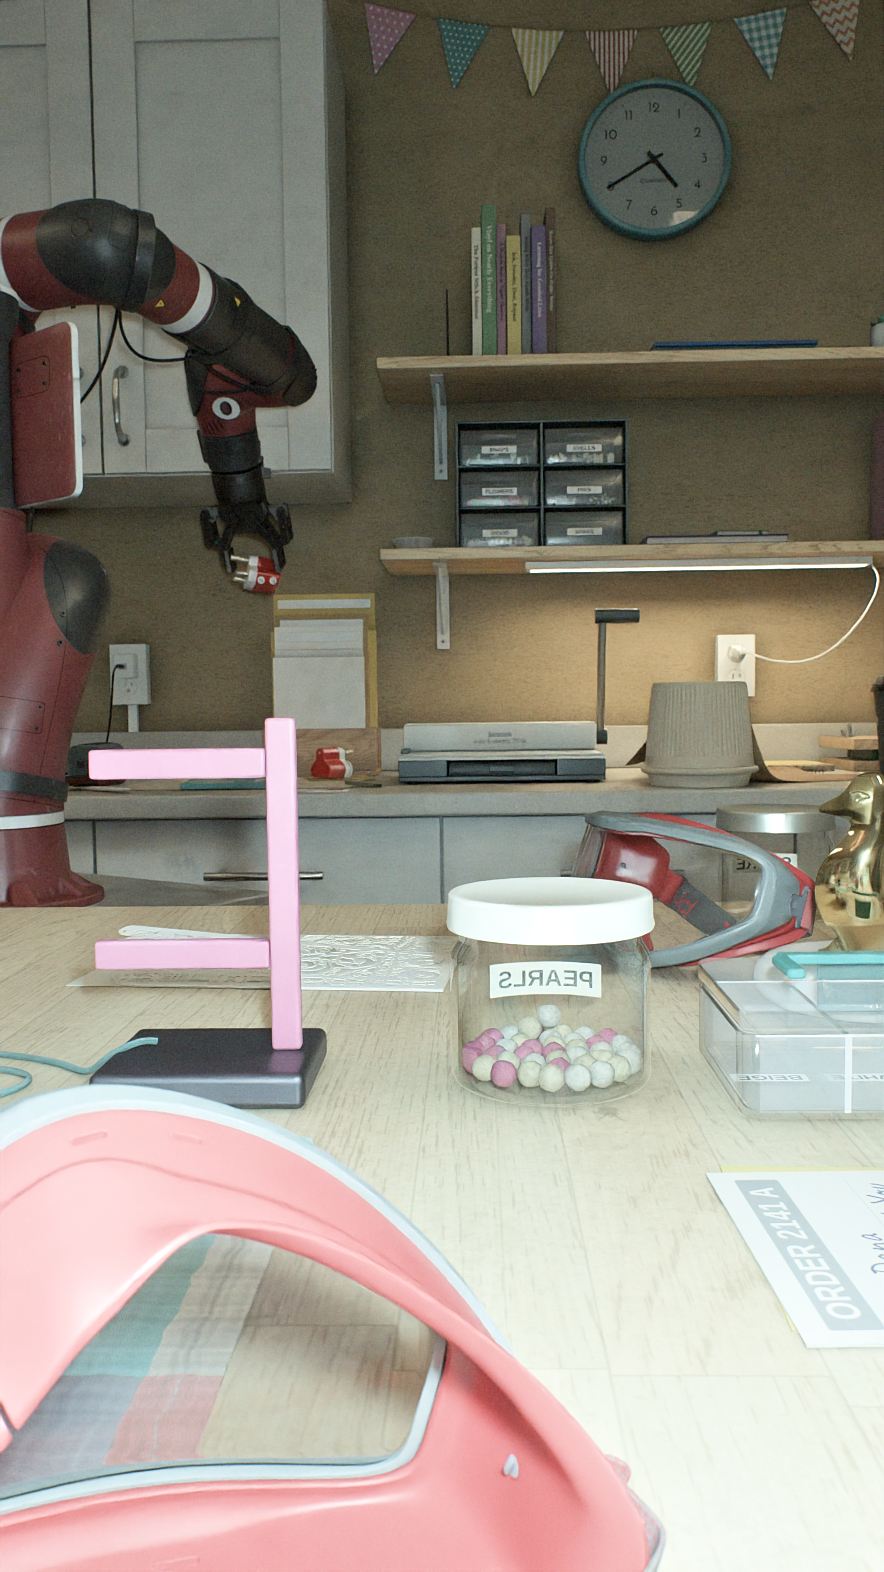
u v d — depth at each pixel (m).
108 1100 0.146
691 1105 0.389
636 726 2.294
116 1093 0.148
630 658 2.323
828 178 2.255
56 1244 0.132
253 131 1.977
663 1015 0.502
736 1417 0.218
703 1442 0.211
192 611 2.342
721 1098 0.395
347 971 0.577
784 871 0.556
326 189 1.978
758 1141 0.356
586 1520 0.155
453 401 2.284
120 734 2.323
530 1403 0.155
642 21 2.247
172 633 2.346
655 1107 0.387
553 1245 0.289
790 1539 0.186
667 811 1.701
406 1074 0.426
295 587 2.333
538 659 2.328
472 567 2.205
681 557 2.097
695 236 2.269
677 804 1.700
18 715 1.172
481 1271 0.276
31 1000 0.543
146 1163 0.143
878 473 2.232
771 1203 0.309
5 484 1.187
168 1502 0.174
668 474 2.298
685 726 1.724
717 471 2.295
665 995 0.537
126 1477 0.174
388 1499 0.183
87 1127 0.143
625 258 2.275
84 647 1.217
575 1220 0.303
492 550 2.071
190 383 1.715
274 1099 0.388
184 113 1.978
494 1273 0.275
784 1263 0.276
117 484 2.102
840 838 1.721
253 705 2.350
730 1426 0.216
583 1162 0.341
